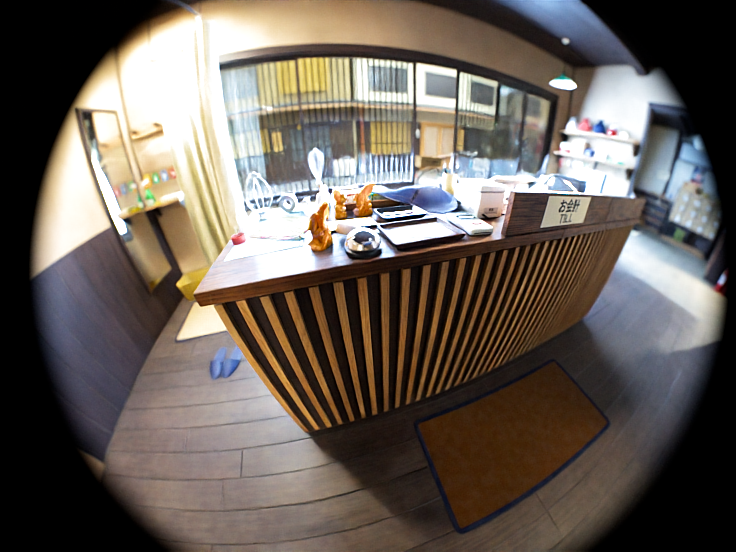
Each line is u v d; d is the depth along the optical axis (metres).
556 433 0.747
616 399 0.794
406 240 0.505
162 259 1.460
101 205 0.835
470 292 0.627
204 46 0.668
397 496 0.637
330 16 1.091
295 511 0.573
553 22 1.018
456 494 0.620
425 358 0.749
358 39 1.247
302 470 0.715
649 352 0.971
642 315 1.280
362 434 0.863
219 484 0.606
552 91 1.852
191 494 0.536
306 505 0.597
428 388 0.912
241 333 0.470
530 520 0.478
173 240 1.589
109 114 0.760
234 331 0.446
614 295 1.553
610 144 1.702
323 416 0.778
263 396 1.004
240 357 1.210
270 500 0.594
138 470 0.532
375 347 0.649
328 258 0.453
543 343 1.223
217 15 0.832
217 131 0.960
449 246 0.489
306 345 0.536
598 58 1.271
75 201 0.628
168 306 1.480
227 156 1.067
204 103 0.845
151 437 0.690
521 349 1.070
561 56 1.550
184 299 1.704
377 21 1.190
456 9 1.196
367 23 1.185
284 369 0.585
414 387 0.891
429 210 0.722
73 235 0.628
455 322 0.713
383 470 0.727
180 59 0.809
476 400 0.966
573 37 1.115
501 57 1.543
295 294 0.461
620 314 1.337
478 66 1.561
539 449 0.707
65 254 0.572
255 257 0.471
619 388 0.840
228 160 1.084
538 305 0.860
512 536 0.446
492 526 0.495
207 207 1.512
